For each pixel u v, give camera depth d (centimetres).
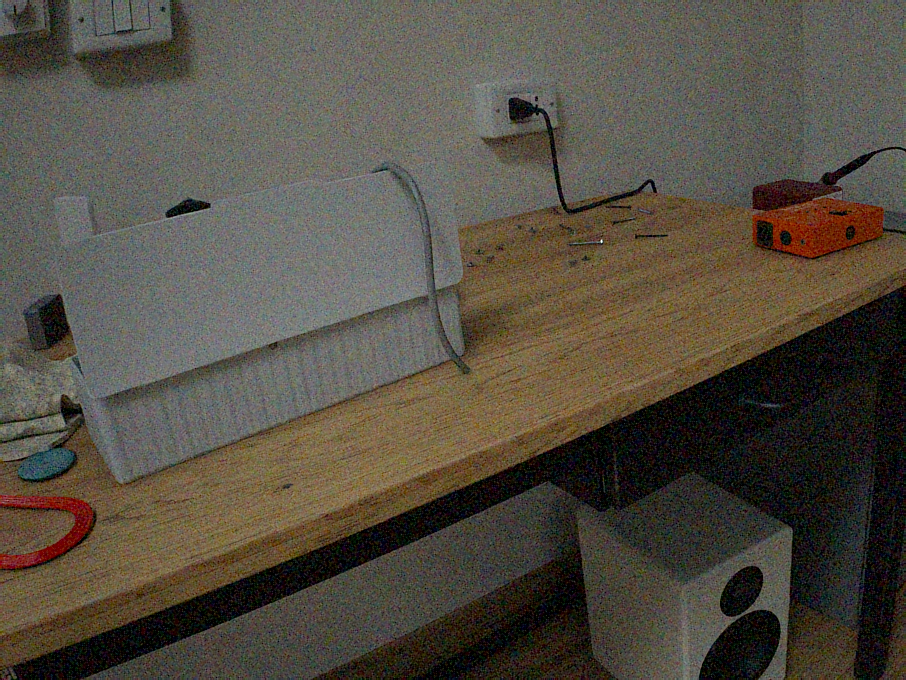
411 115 113.6
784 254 99.3
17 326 78.6
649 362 68.5
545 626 140.9
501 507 139.2
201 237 50.7
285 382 57.6
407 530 55.3
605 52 136.9
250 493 48.3
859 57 166.0
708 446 75.3
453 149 119.8
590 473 68.9
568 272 95.1
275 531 44.4
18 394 56.0
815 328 84.4
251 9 93.4
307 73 101.0
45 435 53.8
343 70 104.6
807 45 174.6
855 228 100.9
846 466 129.5
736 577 108.9
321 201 57.7
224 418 54.0
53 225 80.3
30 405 53.3
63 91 78.3
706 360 69.9
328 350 60.3
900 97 161.5
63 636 34.9
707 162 160.4
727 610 109.5
